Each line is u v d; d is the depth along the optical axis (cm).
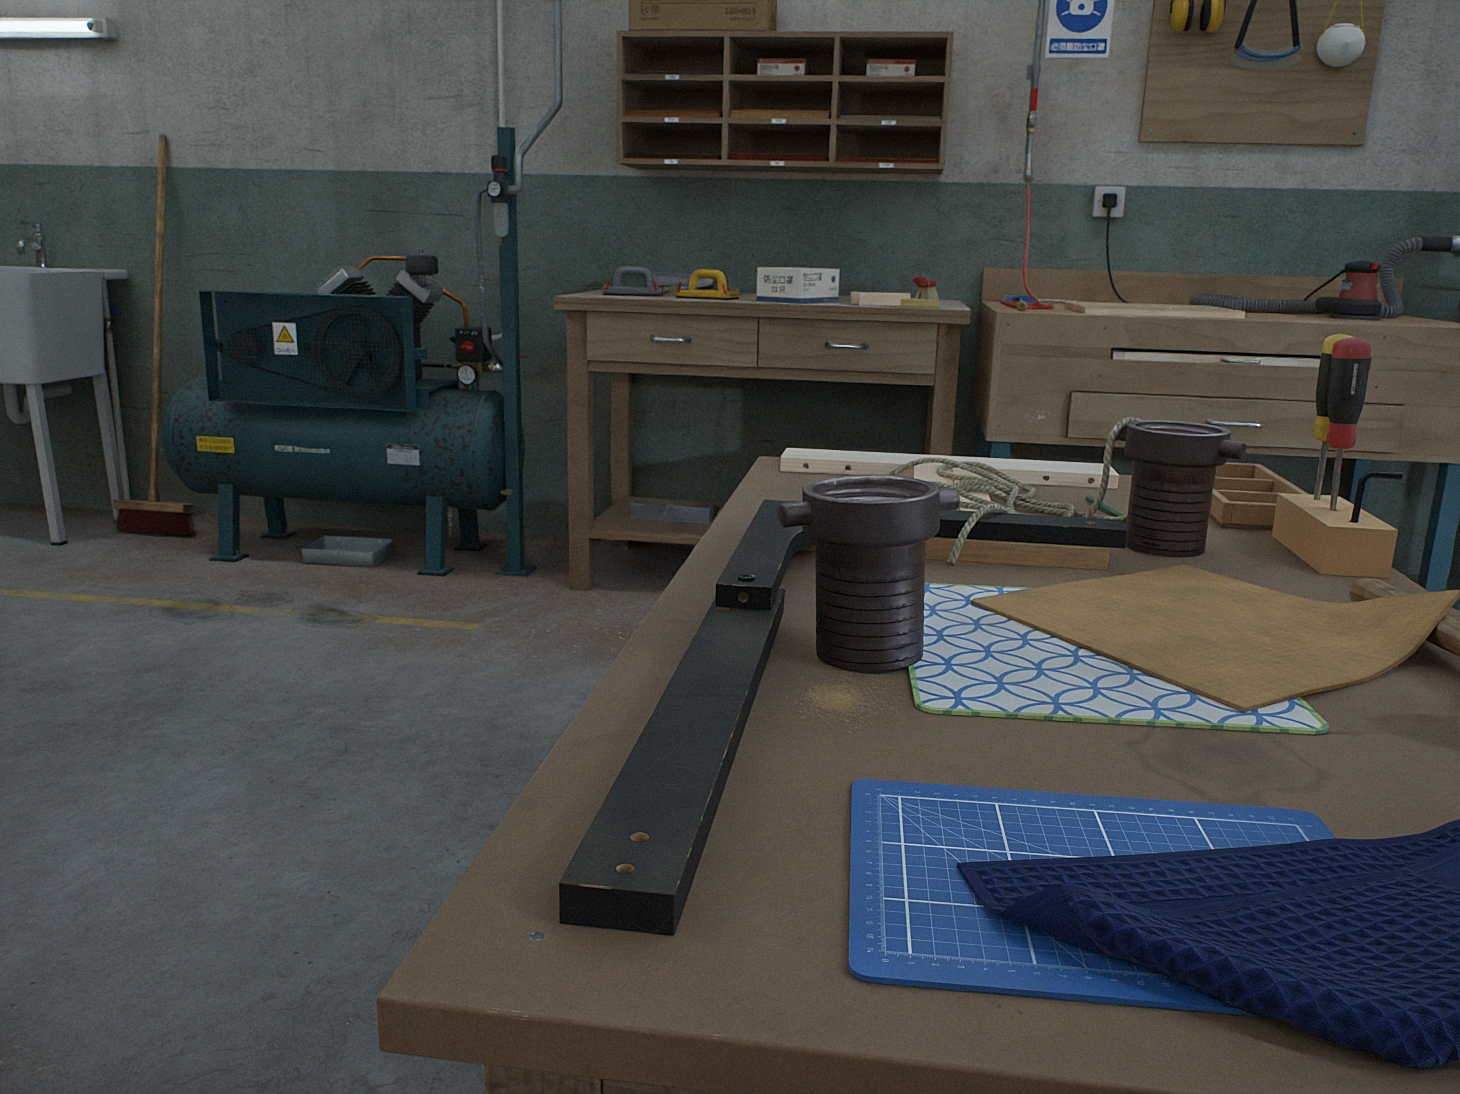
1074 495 138.6
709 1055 42.6
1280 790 63.2
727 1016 43.5
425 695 260.4
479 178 371.4
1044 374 295.8
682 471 386.2
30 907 175.5
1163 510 110.7
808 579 100.8
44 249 392.9
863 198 356.1
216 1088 139.6
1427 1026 41.4
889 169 335.1
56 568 349.4
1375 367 284.1
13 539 380.2
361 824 202.8
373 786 216.9
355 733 239.7
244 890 181.6
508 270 334.2
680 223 365.9
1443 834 57.7
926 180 352.2
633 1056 43.1
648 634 85.6
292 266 387.7
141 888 181.4
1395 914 49.4
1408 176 333.1
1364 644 85.4
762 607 85.3
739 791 61.4
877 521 75.1
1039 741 68.7
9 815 202.7
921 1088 41.6
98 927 171.0
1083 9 334.0
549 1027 43.3
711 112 332.8
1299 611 94.1
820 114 328.9
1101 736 69.7
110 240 394.7
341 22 365.4
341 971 162.3
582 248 372.3
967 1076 41.2
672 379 378.9
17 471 422.2
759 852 55.3
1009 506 126.6
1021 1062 41.5
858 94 348.3
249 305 343.7
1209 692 75.4
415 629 303.8
